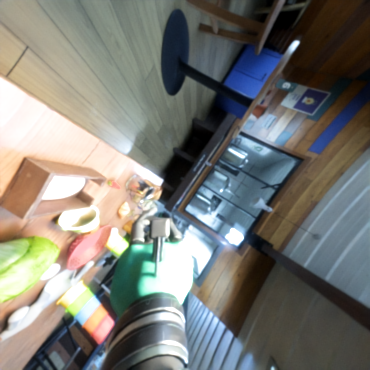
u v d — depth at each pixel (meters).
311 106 2.828
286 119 2.856
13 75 0.686
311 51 2.741
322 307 1.756
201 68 1.823
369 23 2.379
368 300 1.551
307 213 2.600
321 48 2.675
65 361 2.865
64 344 2.989
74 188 0.377
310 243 2.245
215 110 3.076
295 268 1.694
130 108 1.185
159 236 0.102
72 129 0.304
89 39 0.804
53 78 0.763
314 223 2.394
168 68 1.304
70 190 0.371
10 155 0.263
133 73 1.063
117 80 0.992
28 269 0.314
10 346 0.678
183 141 2.686
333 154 2.678
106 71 0.918
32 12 0.664
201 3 1.162
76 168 0.337
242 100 1.227
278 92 2.943
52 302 0.716
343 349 1.535
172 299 0.107
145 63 1.109
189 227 6.526
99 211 0.546
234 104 2.750
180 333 0.095
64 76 0.787
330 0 2.363
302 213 2.608
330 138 2.718
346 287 1.692
